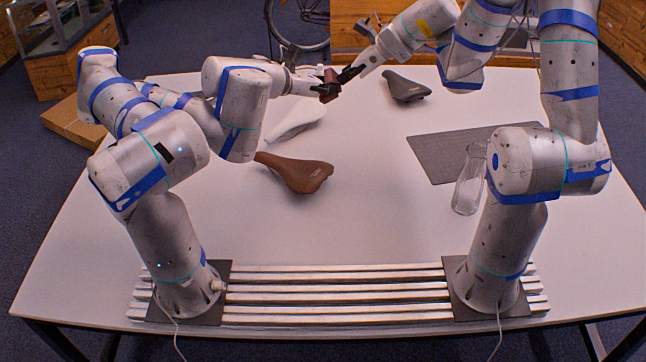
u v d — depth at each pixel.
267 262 1.044
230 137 0.926
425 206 1.177
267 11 3.185
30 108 3.228
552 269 0.988
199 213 1.180
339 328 0.889
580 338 1.550
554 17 0.597
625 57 3.389
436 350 1.578
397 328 0.891
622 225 1.083
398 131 1.455
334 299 0.913
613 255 1.004
